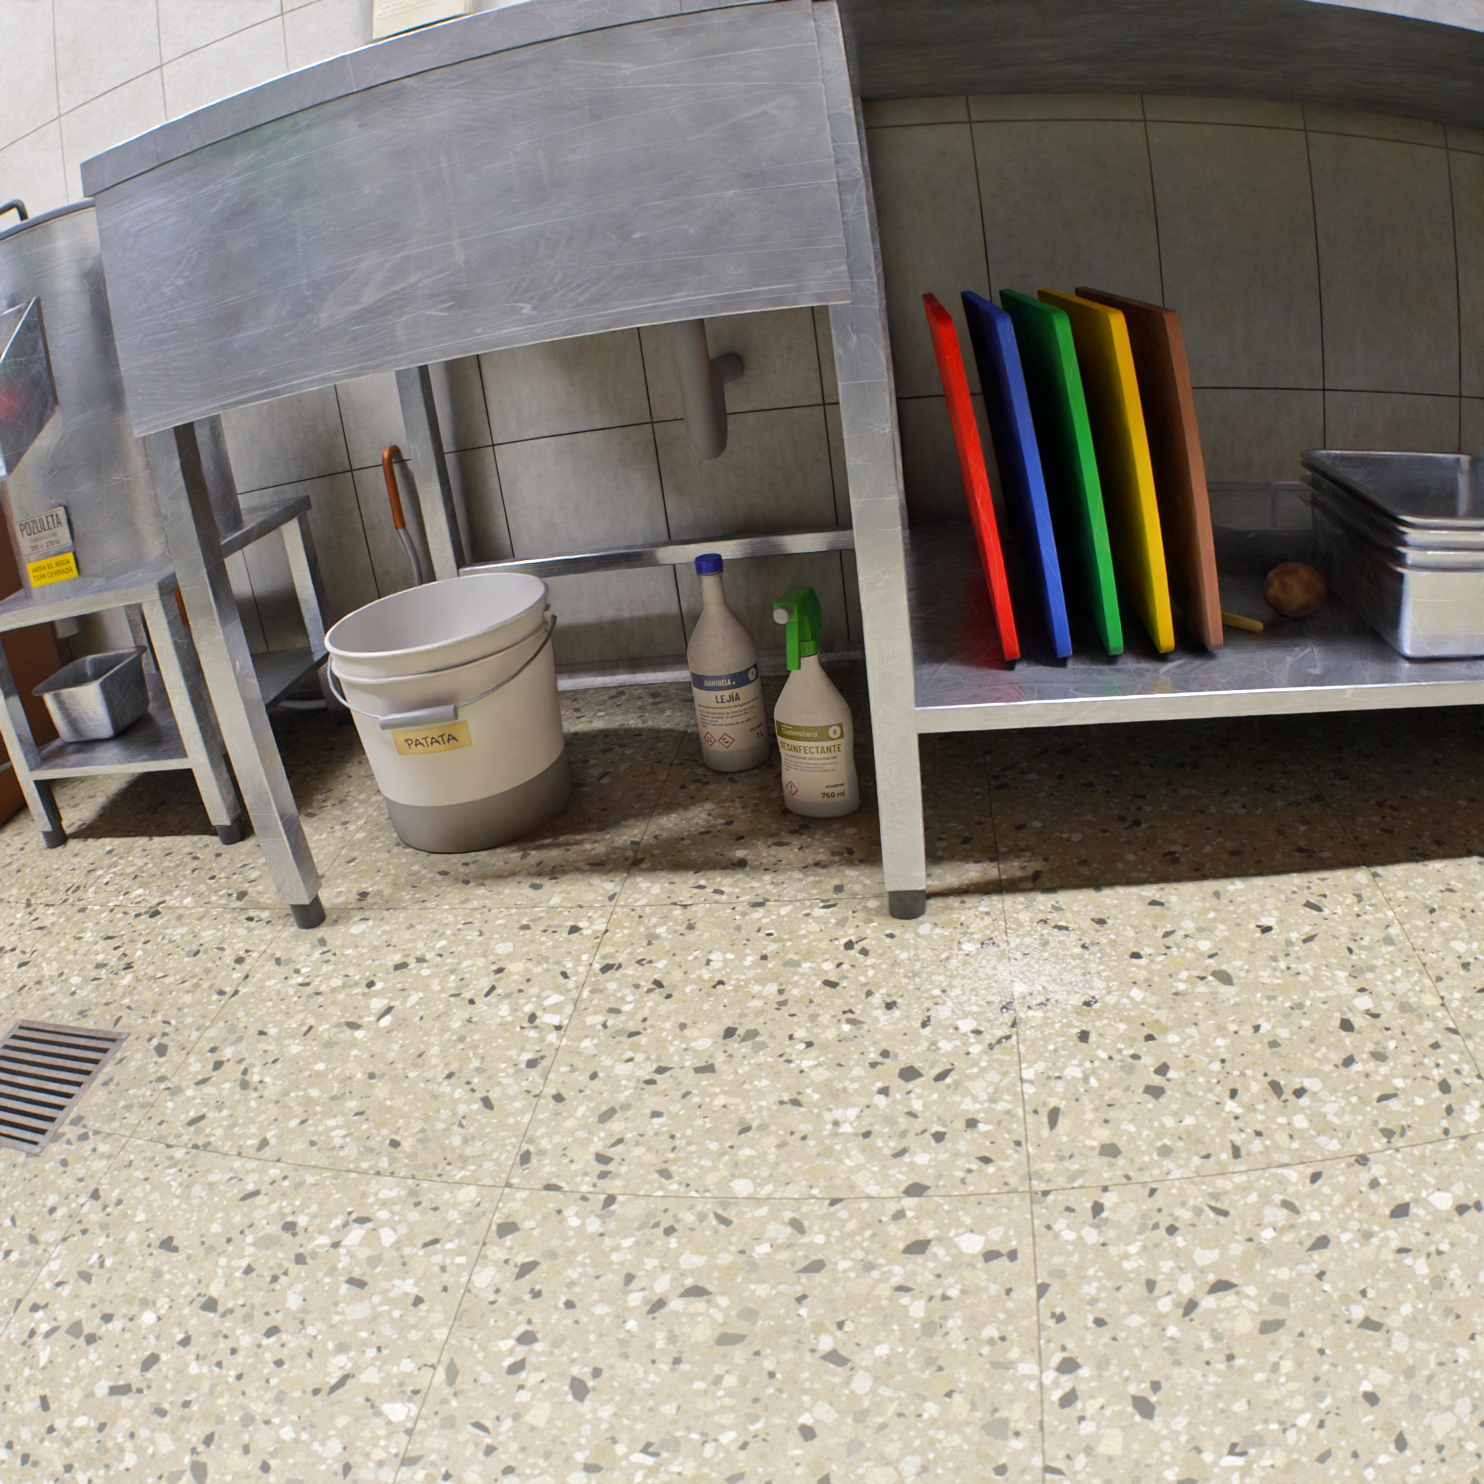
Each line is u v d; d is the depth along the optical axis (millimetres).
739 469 1568
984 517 946
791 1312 670
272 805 1103
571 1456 576
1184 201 1294
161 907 1260
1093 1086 822
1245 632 1034
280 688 1537
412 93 745
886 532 894
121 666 1447
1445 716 1280
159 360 874
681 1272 712
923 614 1179
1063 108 1260
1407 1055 770
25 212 1055
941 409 1489
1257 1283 616
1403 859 1015
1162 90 1178
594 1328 672
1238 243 1308
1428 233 1235
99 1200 793
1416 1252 597
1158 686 943
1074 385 880
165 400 892
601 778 1435
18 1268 709
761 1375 625
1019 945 1004
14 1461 527
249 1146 859
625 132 751
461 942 1125
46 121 1369
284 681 1563
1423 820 1072
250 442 1628
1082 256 1357
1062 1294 647
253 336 857
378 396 1573
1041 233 1351
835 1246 718
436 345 848
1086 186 1309
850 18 768
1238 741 1300
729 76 721
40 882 1362
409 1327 678
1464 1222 605
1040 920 1034
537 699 1278
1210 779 1226
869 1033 924
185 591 999
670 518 1615
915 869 1037
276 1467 560
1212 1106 775
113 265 831
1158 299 1367
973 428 911
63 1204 786
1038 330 980
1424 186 1202
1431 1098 720
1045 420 1124
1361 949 904
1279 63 898
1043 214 1338
